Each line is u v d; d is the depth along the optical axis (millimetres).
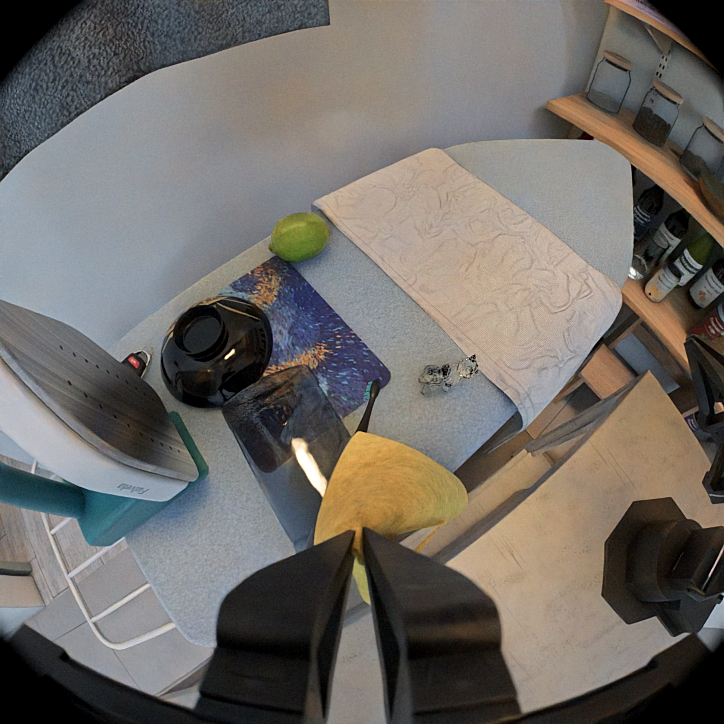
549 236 428
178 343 321
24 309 139
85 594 921
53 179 242
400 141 547
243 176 418
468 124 614
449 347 362
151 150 305
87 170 266
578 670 325
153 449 220
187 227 418
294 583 70
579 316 364
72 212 285
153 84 248
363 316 379
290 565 81
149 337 376
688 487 428
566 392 1145
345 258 414
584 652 338
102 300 396
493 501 960
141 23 97
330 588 72
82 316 386
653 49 467
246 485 307
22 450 425
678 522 338
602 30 543
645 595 334
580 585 387
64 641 800
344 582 103
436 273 400
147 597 949
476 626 54
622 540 400
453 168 488
